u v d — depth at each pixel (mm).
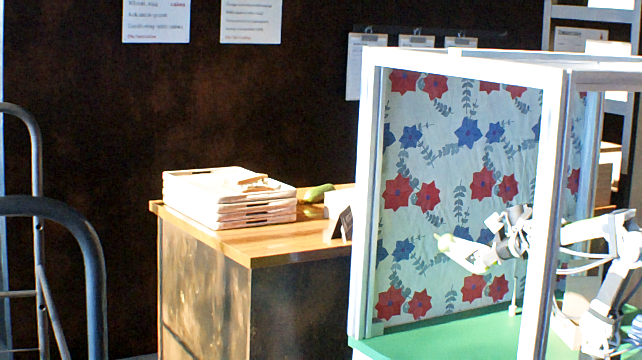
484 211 2257
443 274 2216
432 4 4257
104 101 3415
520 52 1771
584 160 2432
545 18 3096
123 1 3377
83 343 3546
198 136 3679
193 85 3622
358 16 4024
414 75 2044
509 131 2256
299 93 3921
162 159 3604
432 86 2081
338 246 2174
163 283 2557
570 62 2300
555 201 1521
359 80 4051
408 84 2039
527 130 2294
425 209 2140
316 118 3997
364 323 2059
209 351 2308
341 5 3960
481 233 2266
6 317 3412
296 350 2185
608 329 1799
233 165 3800
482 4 4444
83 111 3373
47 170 3332
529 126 2296
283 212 2366
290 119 3920
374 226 2009
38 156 2294
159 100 3548
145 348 3715
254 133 3829
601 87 1525
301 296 2163
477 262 1977
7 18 3130
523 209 1934
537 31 4709
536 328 1545
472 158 2198
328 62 3978
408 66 1819
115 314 3607
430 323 2181
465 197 2209
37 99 3257
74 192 3412
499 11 4521
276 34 3794
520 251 1910
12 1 3129
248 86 3769
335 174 4115
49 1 3210
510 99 2237
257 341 2113
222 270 2202
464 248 2068
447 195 2173
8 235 3285
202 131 3685
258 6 3718
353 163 4162
